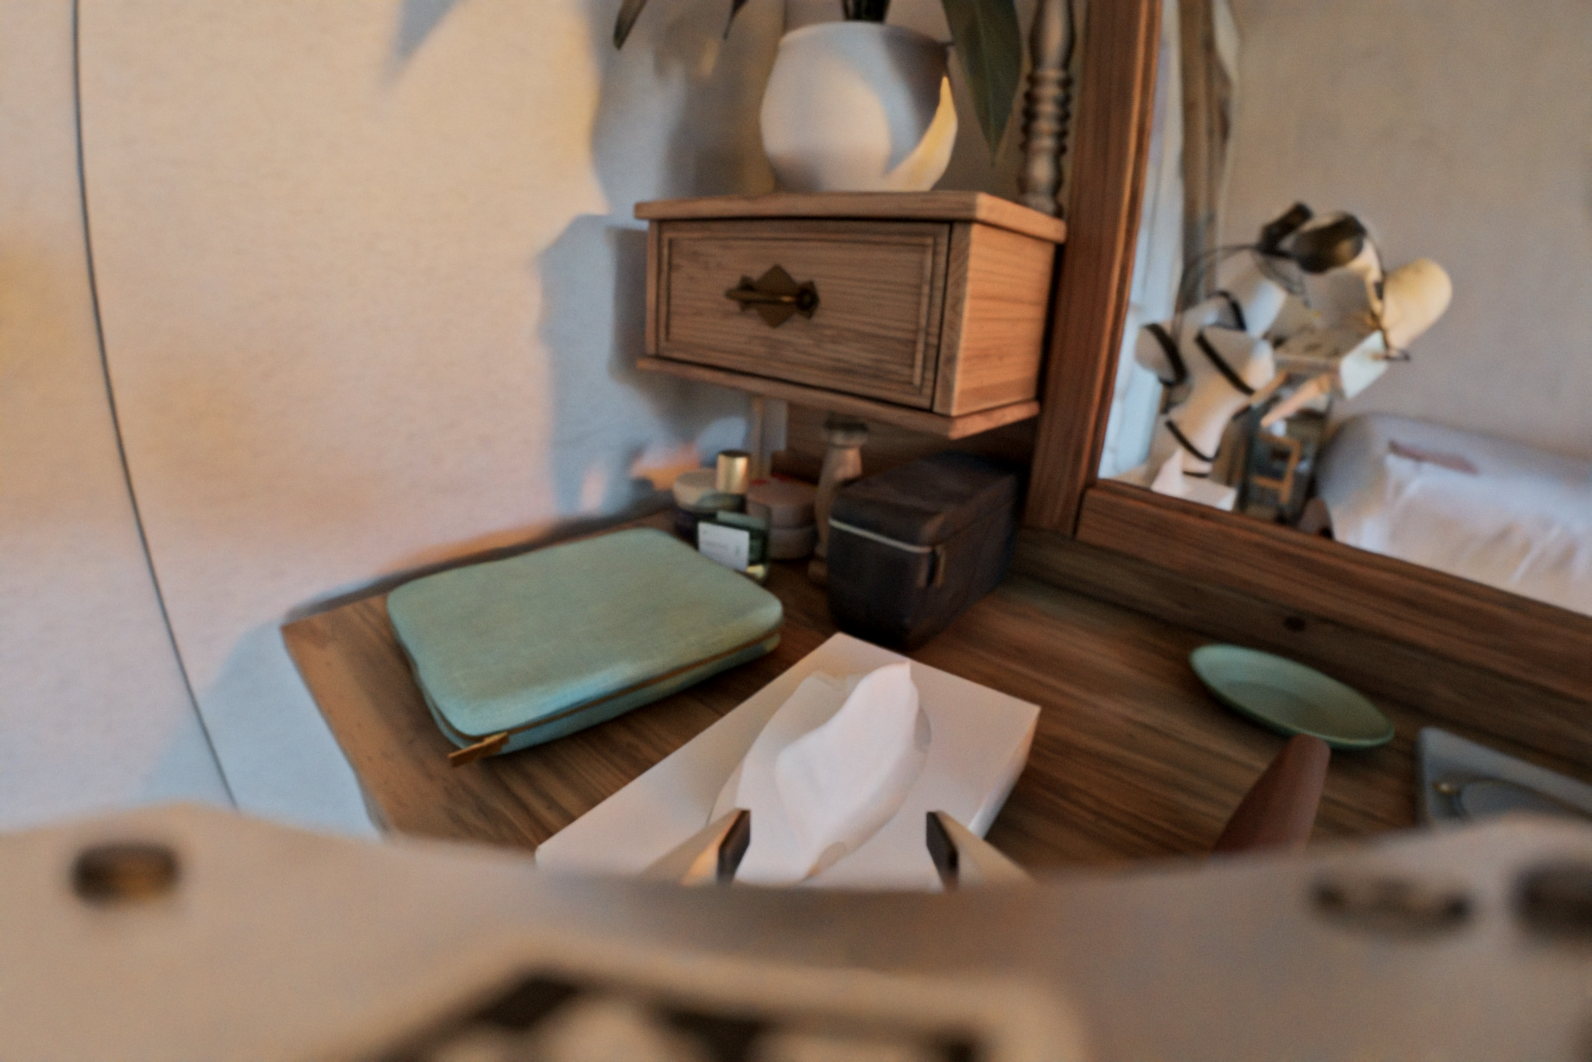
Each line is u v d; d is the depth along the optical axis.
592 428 0.629
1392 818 0.288
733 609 0.420
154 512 0.368
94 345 0.326
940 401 0.389
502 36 0.454
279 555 0.441
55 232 0.292
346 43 0.376
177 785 0.417
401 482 0.502
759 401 0.793
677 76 0.582
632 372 0.647
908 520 0.406
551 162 0.520
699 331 0.510
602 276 0.591
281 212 0.383
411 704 0.351
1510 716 0.337
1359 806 0.299
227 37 0.322
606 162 0.558
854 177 0.438
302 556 0.455
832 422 0.486
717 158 0.647
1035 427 0.534
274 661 0.453
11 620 0.316
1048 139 0.421
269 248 0.384
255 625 0.437
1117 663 0.438
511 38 0.460
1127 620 0.497
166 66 0.302
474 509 0.558
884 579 0.422
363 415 0.466
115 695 0.375
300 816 0.490
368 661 0.384
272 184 0.373
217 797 0.443
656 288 0.531
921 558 0.409
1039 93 0.412
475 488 0.554
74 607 0.346
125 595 0.371
